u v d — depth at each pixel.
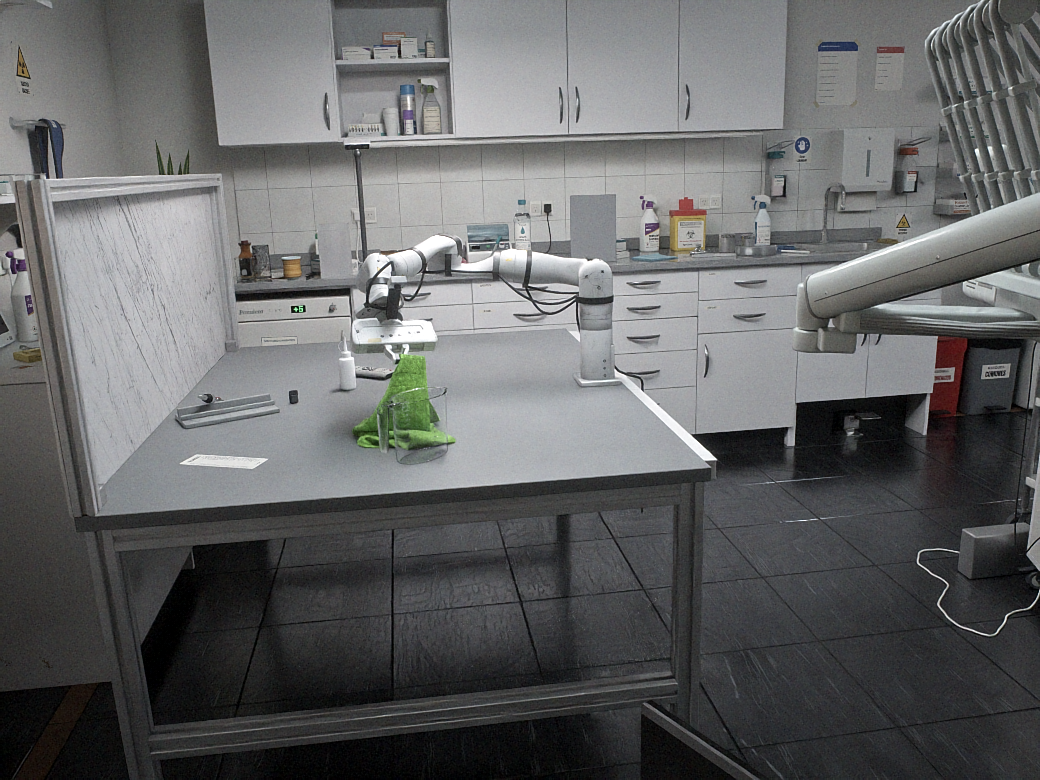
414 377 1.966
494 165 4.103
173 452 1.954
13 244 2.688
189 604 2.758
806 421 4.234
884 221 4.447
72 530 2.225
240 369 2.761
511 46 3.675
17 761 2.025
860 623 2.513
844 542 3.043
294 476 1.775
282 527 1.676
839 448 4.018
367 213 4.067
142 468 1.853
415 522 1.700
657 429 2.004
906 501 3.380
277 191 3.994
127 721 1.722
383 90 3.945
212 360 2.818
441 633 2.541
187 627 2.617
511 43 3.672
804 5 4.126
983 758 1.928
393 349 1.996
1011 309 1.343
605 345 2.393
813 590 2.716
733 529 3.184
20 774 1.980
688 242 4.152
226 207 3.987
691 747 1.105
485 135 3.752
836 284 1.310
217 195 2.937
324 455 1.900
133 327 2.023
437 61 3.671
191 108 3.861
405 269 2.194
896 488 3.515
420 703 1.838
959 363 4.353
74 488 1.581
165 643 2.530
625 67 3.763
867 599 2.647
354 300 3.603
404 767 1.973
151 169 3.900
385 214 4.088
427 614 2.653
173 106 3.848
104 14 3.699
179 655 2.464
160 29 3.763
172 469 1.841
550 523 3.294
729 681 2.258
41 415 2.142
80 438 1.560
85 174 3.361
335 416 2.198
